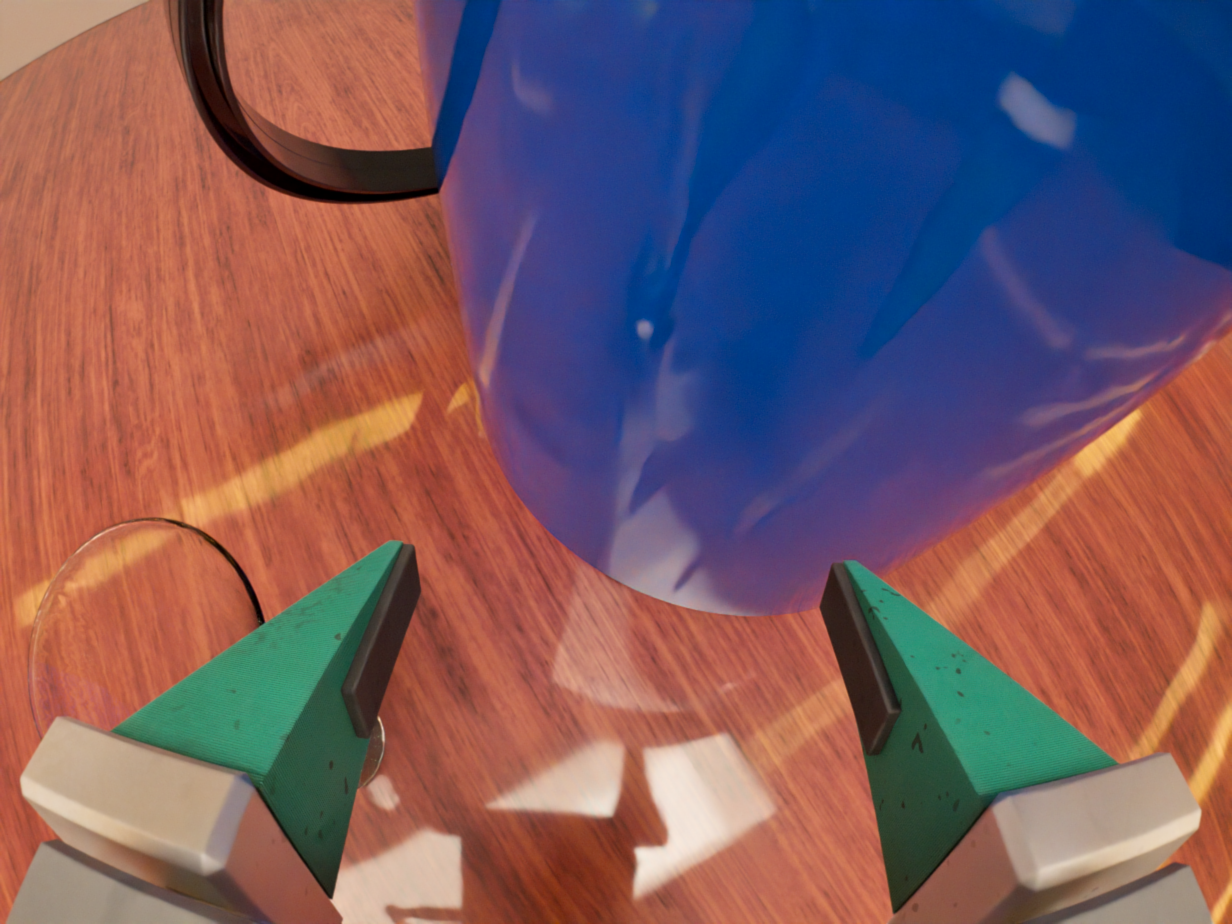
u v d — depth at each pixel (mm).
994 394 91
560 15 68
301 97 356
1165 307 67
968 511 143
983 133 54
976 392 92
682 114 70
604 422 143
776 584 190
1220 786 205
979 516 157
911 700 73
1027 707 66
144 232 288
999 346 81
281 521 225
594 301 111
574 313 118
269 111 347
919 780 67
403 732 197
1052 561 257
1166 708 225
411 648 211
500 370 168
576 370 133
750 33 57
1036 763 57
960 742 62
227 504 225
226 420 241
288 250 288
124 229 288
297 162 149
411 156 216
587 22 66
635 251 95
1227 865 182
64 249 278
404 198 216
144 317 261
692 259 90
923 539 161
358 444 244
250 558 217
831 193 69
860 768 207
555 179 93
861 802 201
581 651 218
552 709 207
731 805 198
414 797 187
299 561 219
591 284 108
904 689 75
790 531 152
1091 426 104
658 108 71
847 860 191
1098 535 267
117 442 229
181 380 247
